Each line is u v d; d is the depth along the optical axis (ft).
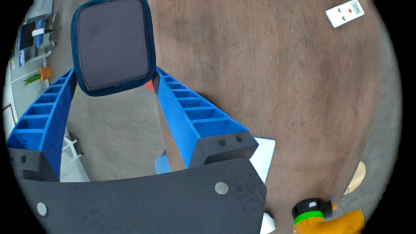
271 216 2.070
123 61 0.408
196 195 0.190
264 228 1.797
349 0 0.868
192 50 1.648
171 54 1.743
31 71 6.694
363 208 3.550
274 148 1.699
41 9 5.000
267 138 1.690
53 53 6.975
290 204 1.879
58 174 0.212
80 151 9.087
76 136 8.539
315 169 1.593
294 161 1.661
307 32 1.201
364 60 1.023
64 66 6.721
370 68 1.011
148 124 5.589
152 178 0.193
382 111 2.634
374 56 0.941
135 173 7.072
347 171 1.428
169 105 0.415
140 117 5.618
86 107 6.861
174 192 0.185
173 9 1.552
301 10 1.146
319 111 1.393
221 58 1.577
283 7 1.199
